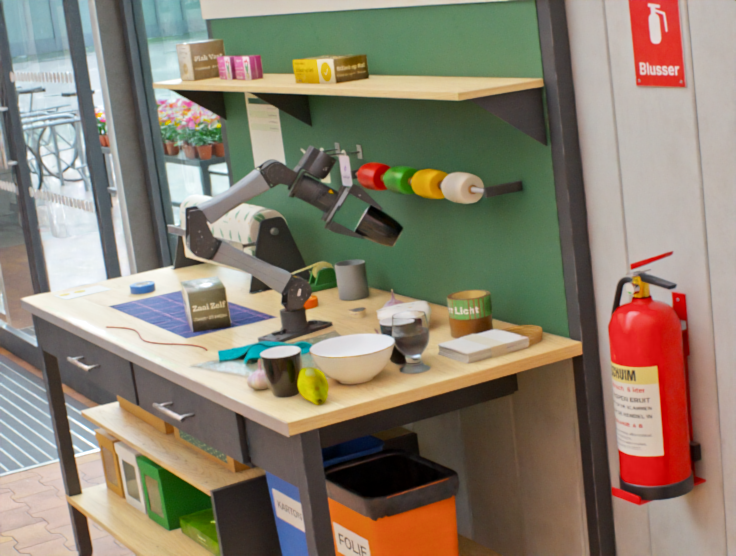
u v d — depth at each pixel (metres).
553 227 3.264
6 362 7.261
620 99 3.044
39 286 6.692
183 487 4.191
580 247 3.231
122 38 5.680
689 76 2.846
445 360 3.244
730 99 2.763
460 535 3.926
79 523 4.593
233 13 4.414
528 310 3.421
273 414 2.988
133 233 5.816
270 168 3.507
